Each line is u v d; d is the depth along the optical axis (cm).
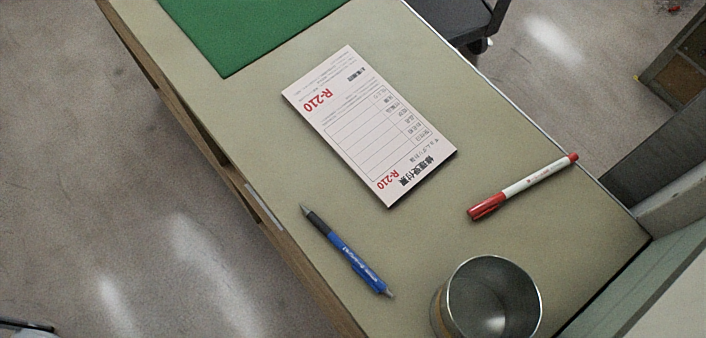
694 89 152.5
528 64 170.4
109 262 142.9
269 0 63.8
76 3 180.4
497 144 56.0
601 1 181.4
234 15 62.7
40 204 149.7
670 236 47.7
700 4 181.5
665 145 51.7
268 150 55.6
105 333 135.1
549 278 50.1
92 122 160.9
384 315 48.5
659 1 181.8
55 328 135.5
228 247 144.7
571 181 54.2
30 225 147.1
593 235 51.8
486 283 48.7
